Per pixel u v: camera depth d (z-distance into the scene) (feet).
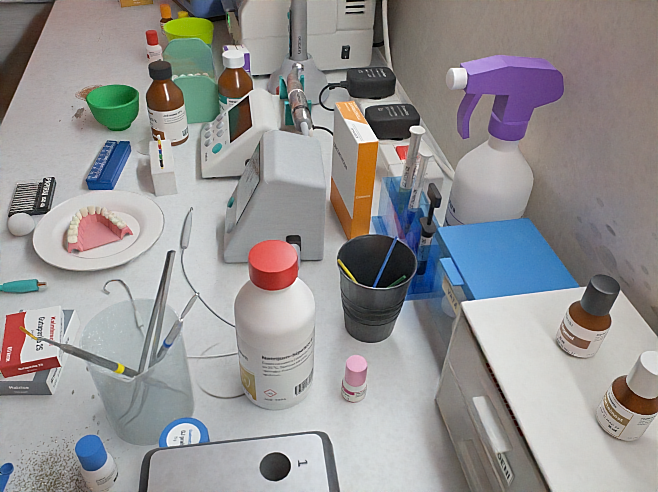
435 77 2.604
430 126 2.727
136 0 3.810
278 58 3.030
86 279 1.942
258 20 2.876
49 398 1.597
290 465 1.161
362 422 1.579
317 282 1.973
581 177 1.618
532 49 1.798
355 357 1.572
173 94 2.436
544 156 1.792
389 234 2.178
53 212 2.127
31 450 1.482
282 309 1.371
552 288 1.535
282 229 1.918
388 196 2.341
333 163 2.183
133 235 2.093
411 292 1.955
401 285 1.589
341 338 1.795
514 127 1.657
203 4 3.494
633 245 1.437
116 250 2.030
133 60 3.213
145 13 3.739
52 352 1.577
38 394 1.598
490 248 1.647
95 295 1.889
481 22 2.115
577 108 1.604
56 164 2.435
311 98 2.867
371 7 2.977
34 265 1.982
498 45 2.008
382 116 2.369
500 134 1.684
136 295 1.896
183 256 2.044
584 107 1.574
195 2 3.478
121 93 2.686
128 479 1.435
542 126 1.786
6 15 4.267
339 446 1.523
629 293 1.469
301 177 1.812
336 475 1.168
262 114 2.329
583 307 1.205
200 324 1.815
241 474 1.131
